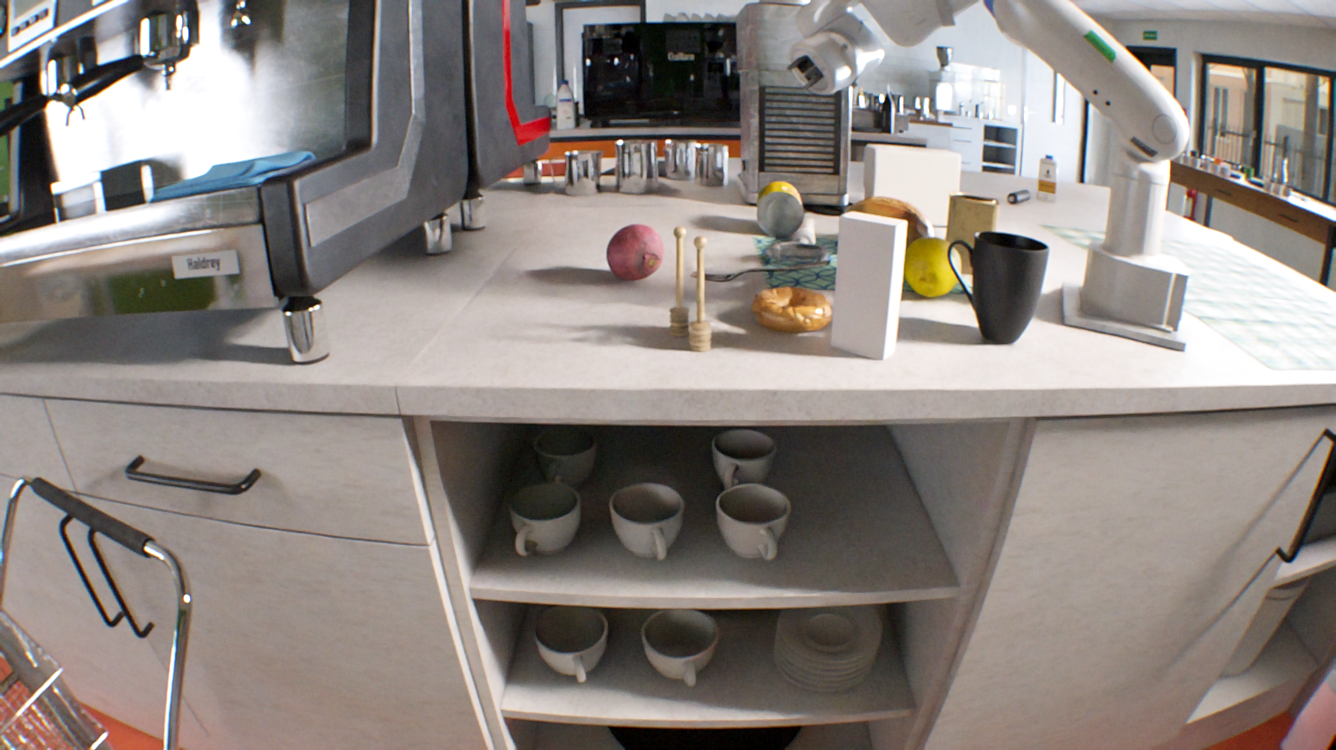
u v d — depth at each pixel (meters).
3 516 0.768
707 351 0.665
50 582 0.816
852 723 1.036
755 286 0.854
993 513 0.660
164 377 0.624
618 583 0.754
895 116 3.397
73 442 0.676
